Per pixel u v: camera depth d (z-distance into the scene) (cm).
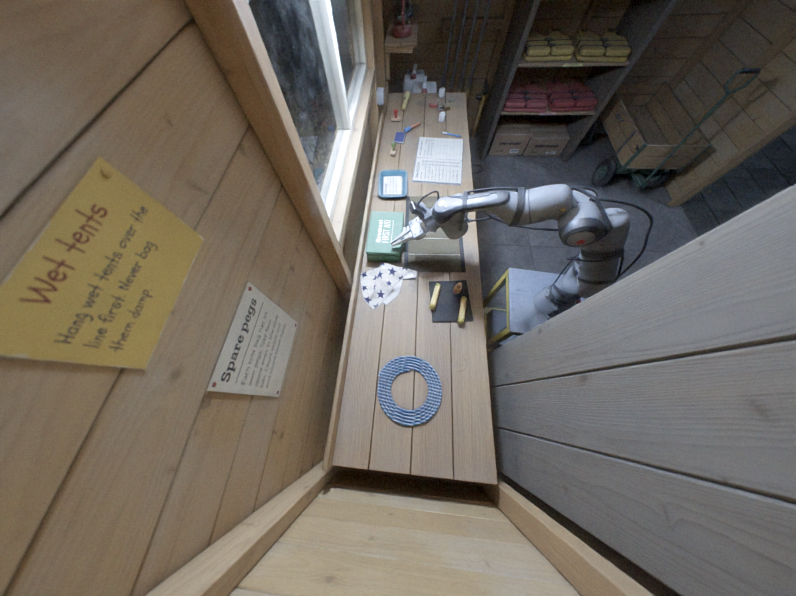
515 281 131.1
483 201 77.2
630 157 212.7
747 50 190.5
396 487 93.7
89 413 24.8
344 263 95.2
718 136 205.3
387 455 85.5
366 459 85.2
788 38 166.9
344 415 91.4
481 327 103.1
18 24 19.0
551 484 65.3
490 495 90.0
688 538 34.5
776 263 27.9
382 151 153.5
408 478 106.3
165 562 34.4
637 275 44.6
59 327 22.2
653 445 40.0
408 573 46.9
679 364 37.0
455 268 115.3
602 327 51.7
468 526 68.1
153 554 32.5
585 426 54.7
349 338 99.9
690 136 209.8
